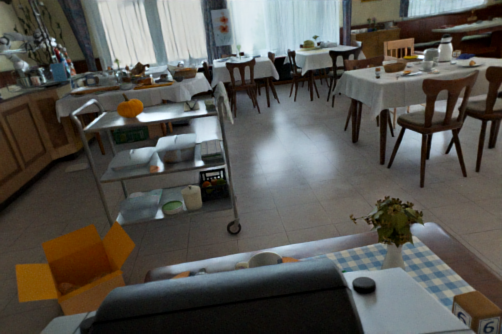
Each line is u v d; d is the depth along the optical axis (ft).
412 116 9.029
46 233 8.745
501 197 7.891
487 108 8.663
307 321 0.207
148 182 11.001
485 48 21.971
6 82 18.768
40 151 12.451
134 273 6.867
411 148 11.105
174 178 11.059
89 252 6.696
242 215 8.435
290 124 15.169
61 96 13.275
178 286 0.239
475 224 7.069
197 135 15.240
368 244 2.962
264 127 15.208
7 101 11.047
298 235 7.402
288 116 16.438
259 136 14.098
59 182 11.887
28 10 21.155
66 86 13.850
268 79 18.793
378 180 9.327
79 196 10.613
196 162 7.233
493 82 8.314
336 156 11.204
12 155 10.869
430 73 9.462
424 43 23.552
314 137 13.189
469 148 10.587
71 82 14.107
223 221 8.280
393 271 0.322
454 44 21.466
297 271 0.240
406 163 10.113
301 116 16.168
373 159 10.647
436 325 0.241
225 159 7.120
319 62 17.770
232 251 7.149
